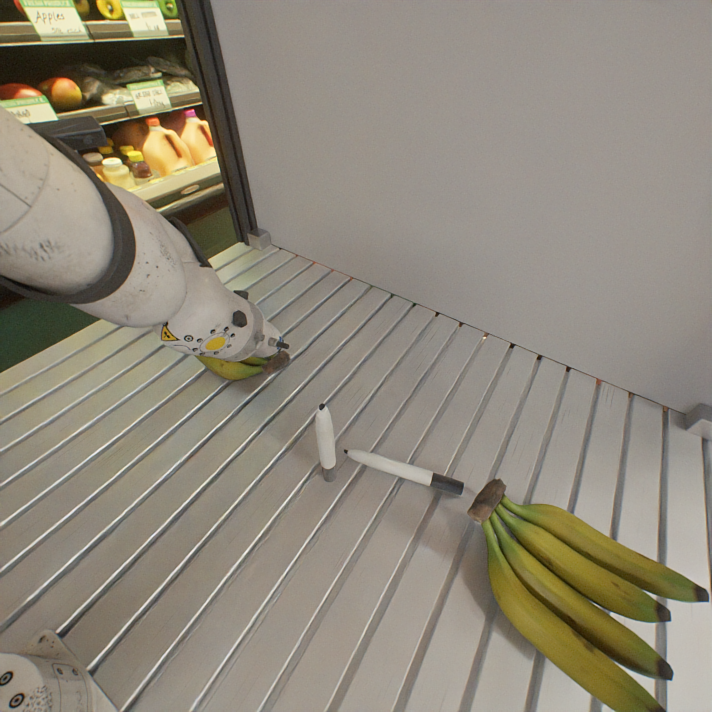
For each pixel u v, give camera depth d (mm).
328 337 678
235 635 369
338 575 411
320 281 815
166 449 506
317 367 626
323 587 402
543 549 408
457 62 468
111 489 465
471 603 398
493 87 464
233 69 651
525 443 541
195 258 374
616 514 482
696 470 524
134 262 245
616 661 335
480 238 597
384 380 624
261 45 596
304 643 377
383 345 670
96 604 383
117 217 224
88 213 211
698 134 395
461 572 418
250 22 583
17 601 383
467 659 365
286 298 751
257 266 826
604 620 353
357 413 570
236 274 803
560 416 578
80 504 451
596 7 379
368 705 339
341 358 643
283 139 686
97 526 434
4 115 176
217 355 391
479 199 559
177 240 349
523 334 666
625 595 358
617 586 367
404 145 570
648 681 363
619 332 568
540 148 476
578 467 531
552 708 345
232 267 819
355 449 506
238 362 579
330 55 547
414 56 489
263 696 340
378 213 674
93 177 223
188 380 593
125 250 229
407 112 537
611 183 459
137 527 435
